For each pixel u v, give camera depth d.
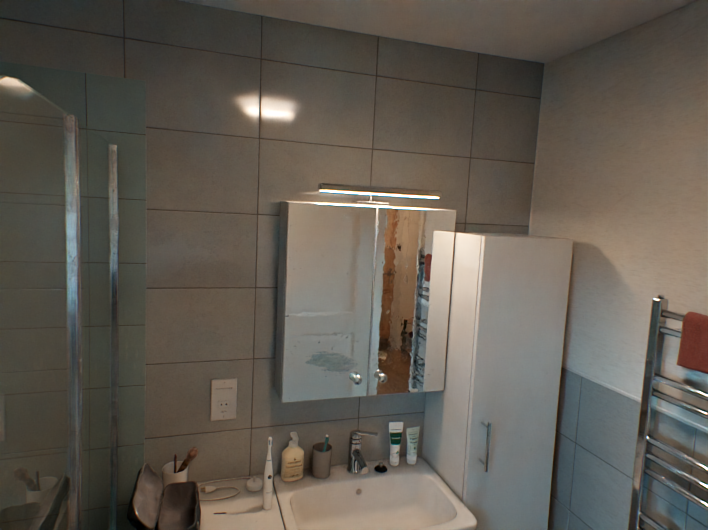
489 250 1.550
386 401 1.873
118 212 1.493
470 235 1.616
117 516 1.607
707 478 1.304
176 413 1.633
